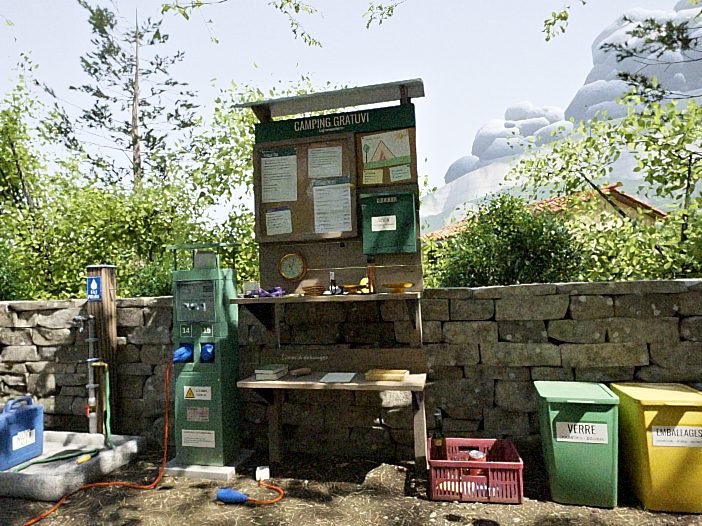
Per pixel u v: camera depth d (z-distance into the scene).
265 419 2.654
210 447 2.329
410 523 1.779
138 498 2.078
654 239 3.707
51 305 3.050
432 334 2.443
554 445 1.879
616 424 1.819
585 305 2.252
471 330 2.392
